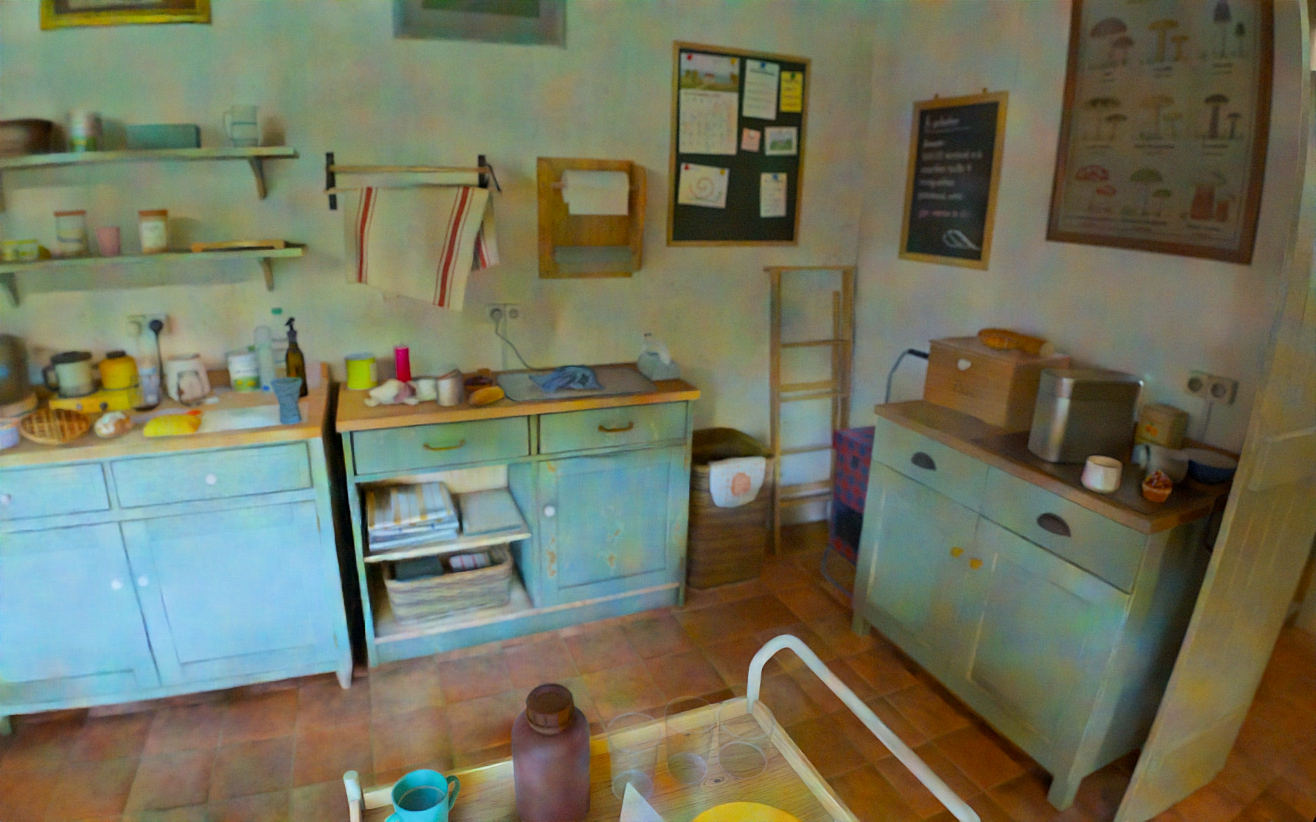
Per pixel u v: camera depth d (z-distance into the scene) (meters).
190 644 1.901
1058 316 2.144
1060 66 2.019
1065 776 1.641
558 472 2.290
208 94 2.007
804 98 2.748
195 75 1.978
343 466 2.492
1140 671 1.611
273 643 1.995
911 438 2.119
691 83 2.561
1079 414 1.699
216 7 1.944
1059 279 2.127
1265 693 2.046
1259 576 1.414
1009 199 2.275
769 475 2.674
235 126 1.934
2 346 1.963
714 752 0.979
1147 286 1.851
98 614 1.779
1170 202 1.750
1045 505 1.679
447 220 2.080
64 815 1.530
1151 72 1.741
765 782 0.924
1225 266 1.634
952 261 2.526
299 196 2.193
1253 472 1.264
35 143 1.725
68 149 1.895
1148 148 1.787
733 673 2.269
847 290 2.988
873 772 1.850
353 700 2.084
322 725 1.969
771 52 2.636
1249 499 1.294
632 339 2.776
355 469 2.099
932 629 2.099
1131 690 1.623
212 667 1.936
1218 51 1.551
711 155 2.672
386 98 2.207
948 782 1.804
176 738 1.860
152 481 1.738
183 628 1.881
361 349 2.403
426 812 0.773
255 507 1.864
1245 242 1.559
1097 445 1.721
